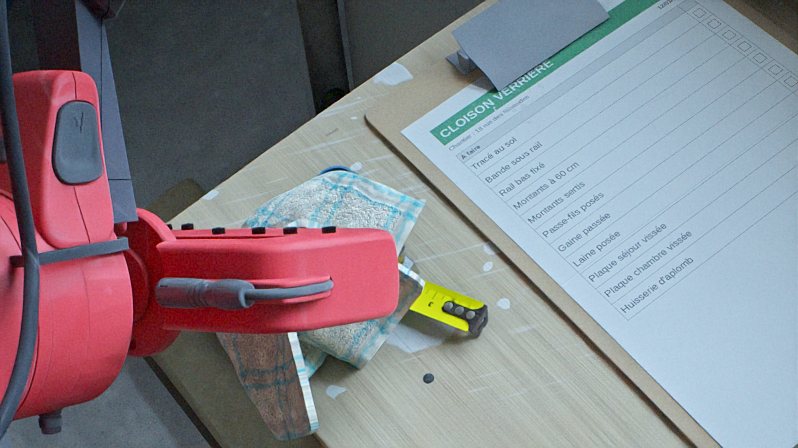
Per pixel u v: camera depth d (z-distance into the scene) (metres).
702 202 0.633
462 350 0.623
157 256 0.478
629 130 0.663
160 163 1.752
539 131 0.674
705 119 0.658
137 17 1.913
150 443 1.537
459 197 0.664
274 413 0.610
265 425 1.412
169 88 1.821
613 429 0.588
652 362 0.596
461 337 0.627
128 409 1.566
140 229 0.480
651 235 0.630
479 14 0.696
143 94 1.826
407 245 0.659
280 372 0.602
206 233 0.512
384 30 1.451
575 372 0.606
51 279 0.408
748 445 0.567
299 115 1.742
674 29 0.692
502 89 0.693
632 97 0.674
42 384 0.419
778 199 0.626
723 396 0.581
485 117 0.686
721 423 0.575
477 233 0.654
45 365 0.413
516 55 0.694
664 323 0.605
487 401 0.607
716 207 0.630
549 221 0.645
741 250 0.616
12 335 0.397
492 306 0.632
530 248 0.640
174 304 0.444
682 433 0.579
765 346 0.589
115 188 0.466
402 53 1.446
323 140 0.705
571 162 0.660
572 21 0.699
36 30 0.450
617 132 0.664
